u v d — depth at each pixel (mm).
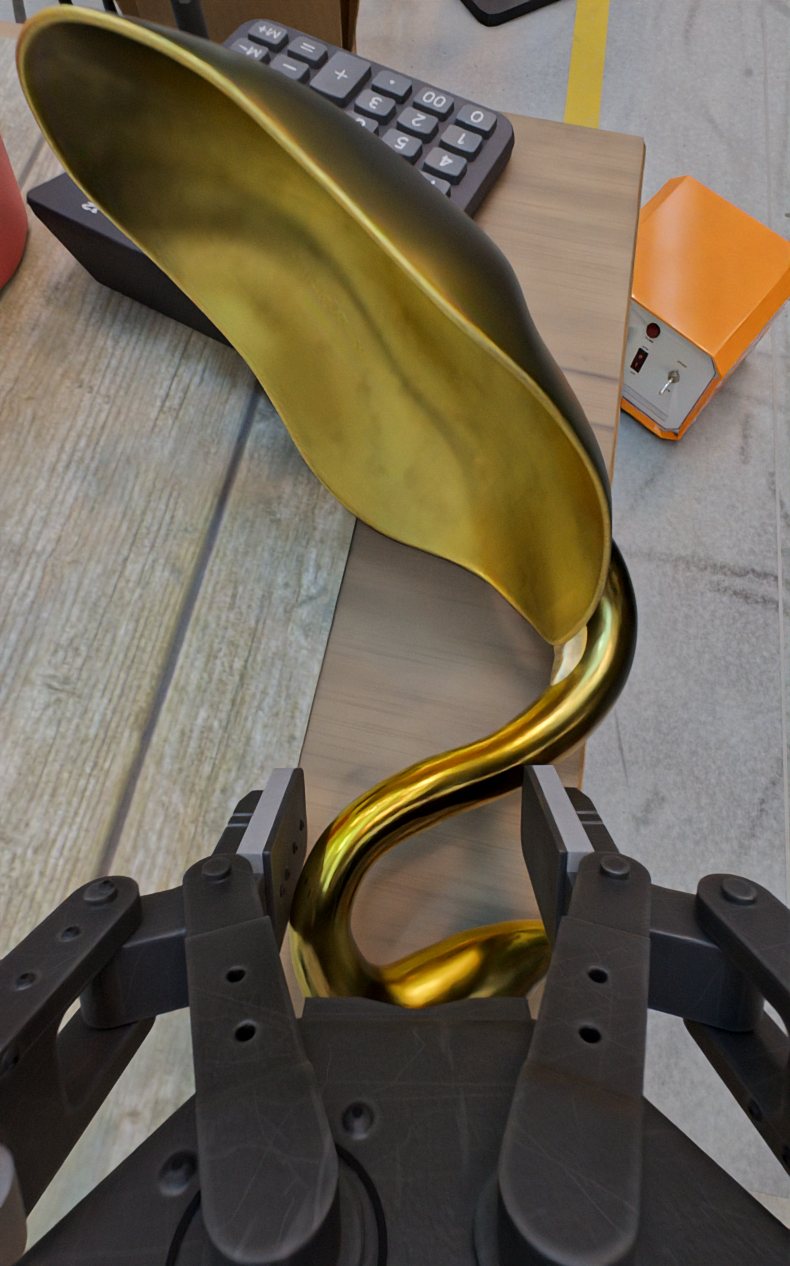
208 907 100
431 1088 71
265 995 76
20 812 168
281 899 124
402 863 167
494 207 238
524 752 148
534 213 238
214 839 167
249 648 183
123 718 176
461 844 169
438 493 188
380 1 1408
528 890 166
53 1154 85
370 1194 61
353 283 167
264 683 180
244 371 213
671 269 943
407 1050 76
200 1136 58
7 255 214
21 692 178
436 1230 58
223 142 143
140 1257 56
